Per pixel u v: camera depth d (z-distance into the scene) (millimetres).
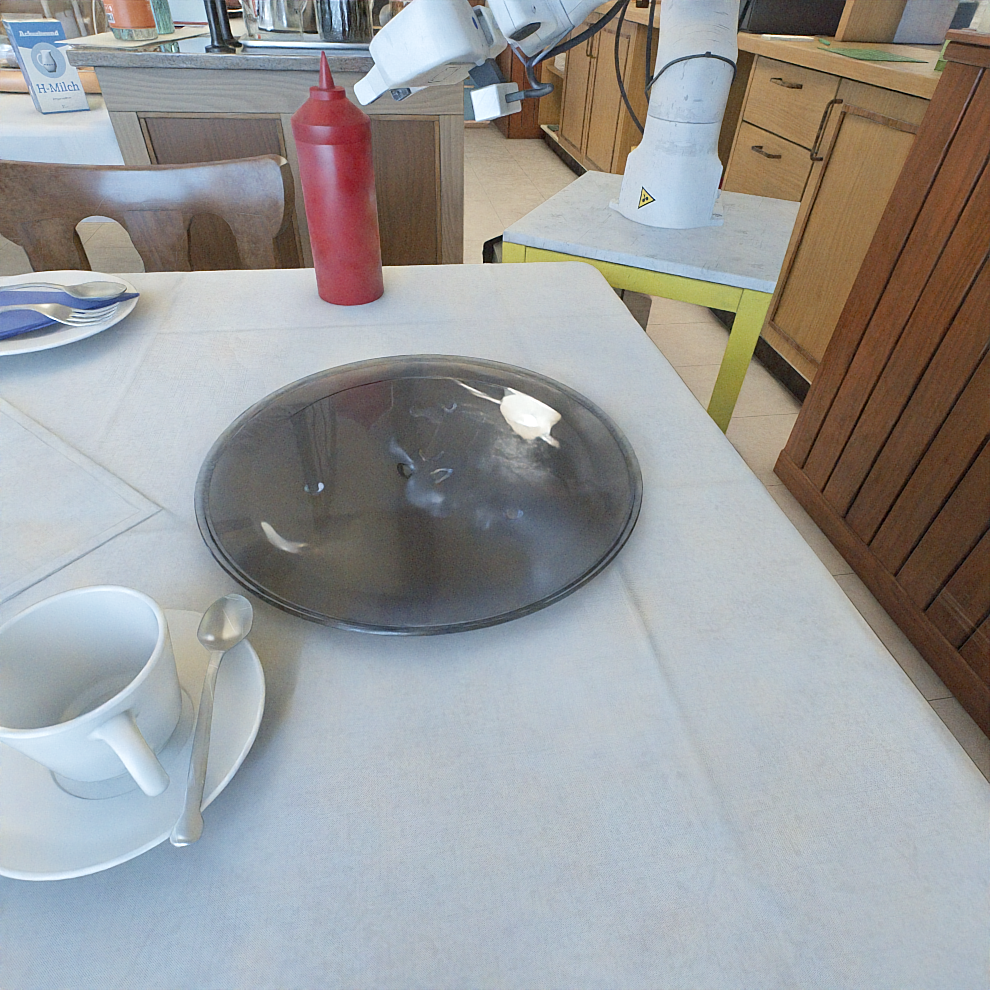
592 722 343
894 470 1335
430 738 333
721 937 270
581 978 257
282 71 1292
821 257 1814
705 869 290
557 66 4379
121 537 435
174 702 302
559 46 563
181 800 290
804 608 411
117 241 2904
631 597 412
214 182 983
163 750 315
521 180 3956
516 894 279
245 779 313
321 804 305
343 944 263
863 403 1407
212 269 1529
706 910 277
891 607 1369
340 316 711
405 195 1494
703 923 274
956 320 1161
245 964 257
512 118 4755
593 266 860
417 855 290
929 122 1182
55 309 628
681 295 886
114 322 635
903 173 1249
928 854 299
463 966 259
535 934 268
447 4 495
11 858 265
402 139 1416
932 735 345
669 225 968
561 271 837
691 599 413
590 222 981
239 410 560
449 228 1553
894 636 1339
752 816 309
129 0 1264
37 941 260
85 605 304
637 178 972
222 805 303
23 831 278
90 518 448
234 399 573
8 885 275
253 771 317
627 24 2996
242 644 348
